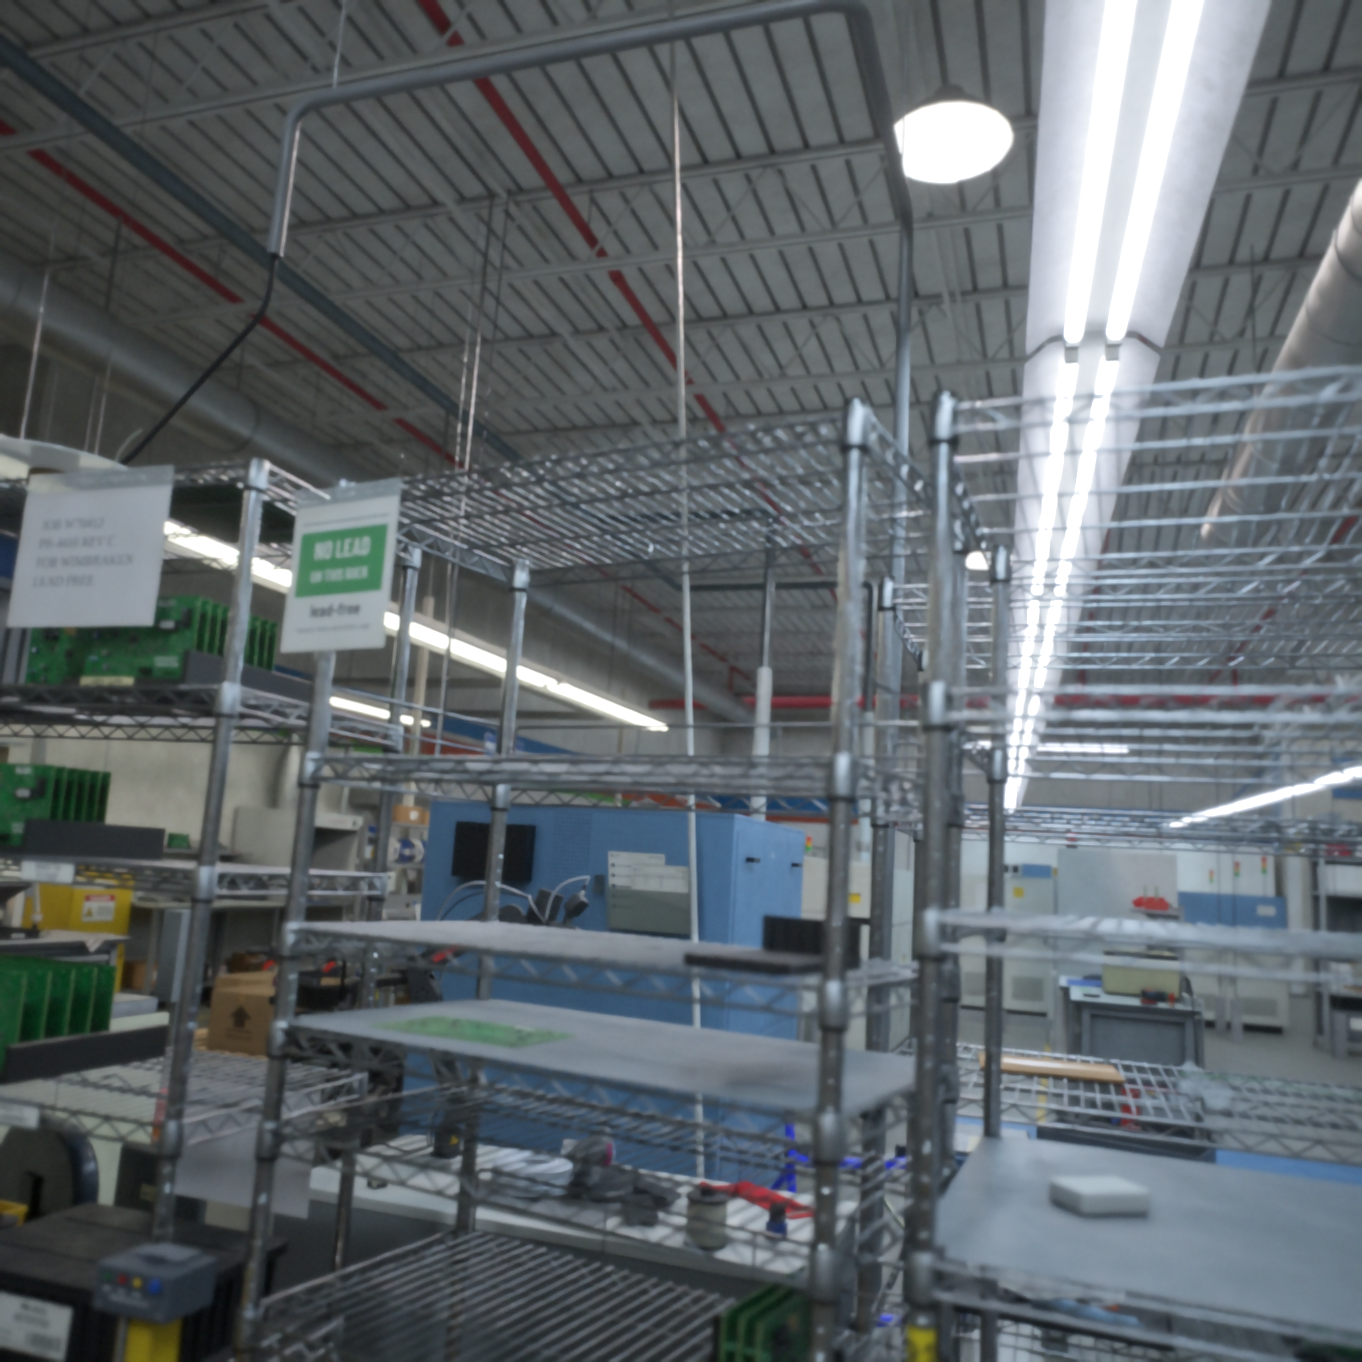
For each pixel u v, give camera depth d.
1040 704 8.290
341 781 1.624
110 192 7.447
